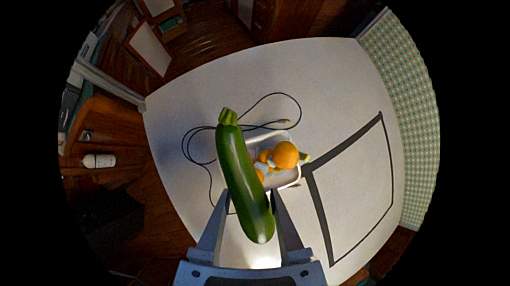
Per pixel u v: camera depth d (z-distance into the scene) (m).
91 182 0.650
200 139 0.410
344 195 0.420
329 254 0.394
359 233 0.409
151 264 0.816
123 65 0.436
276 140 0.401
